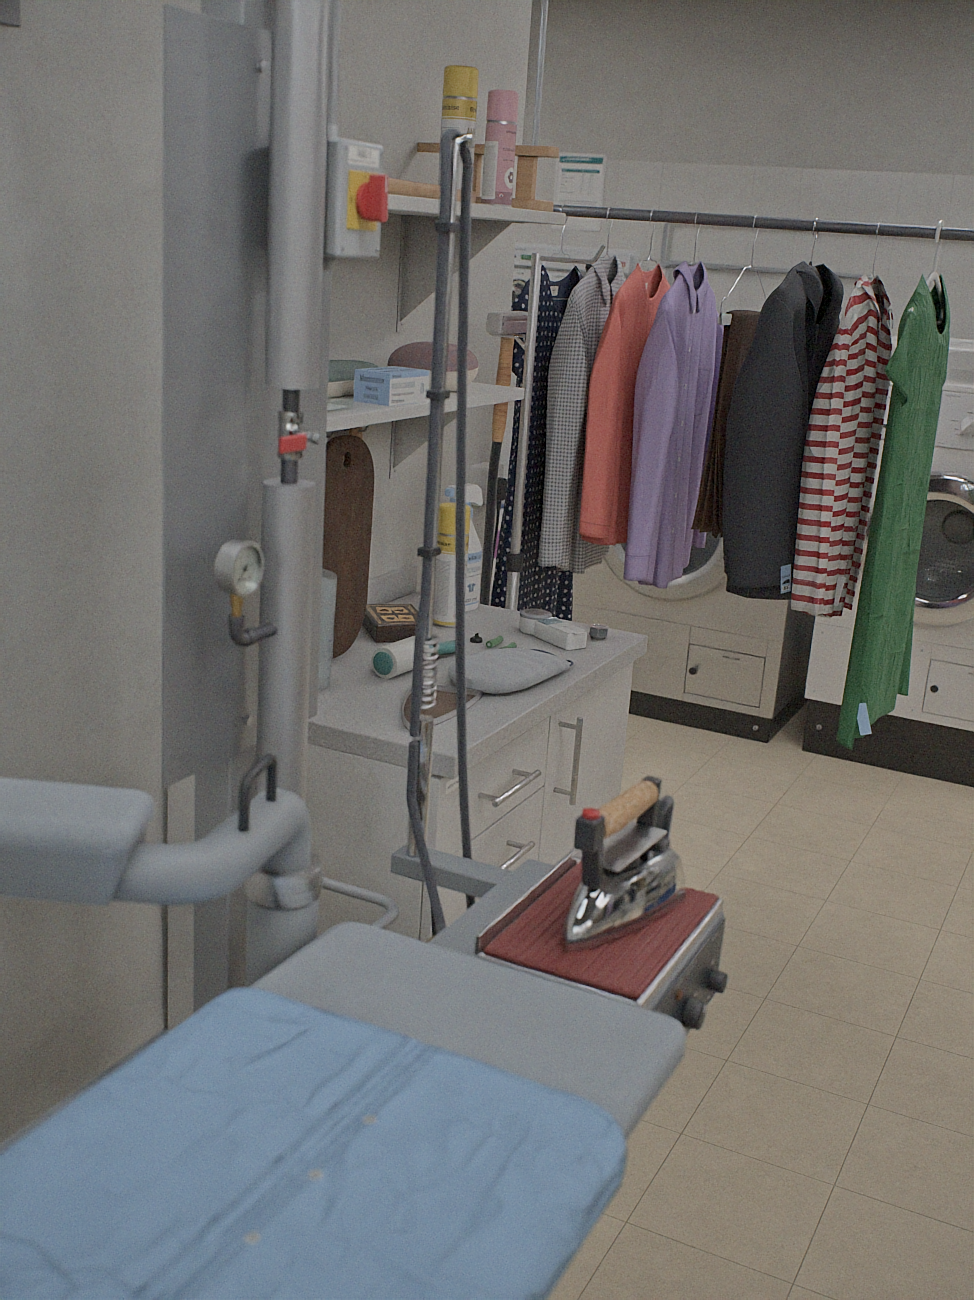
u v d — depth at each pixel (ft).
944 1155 8.931
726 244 19.427
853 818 14.251
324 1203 3.663
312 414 6.071
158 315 7.079
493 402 8.902
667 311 10.374
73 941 7.386
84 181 6.447
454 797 7.186
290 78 5.170
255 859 4.614
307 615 5.811
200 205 5.150
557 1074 4.327
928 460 10.464
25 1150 3.744
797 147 18.713
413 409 7.993
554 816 8.557
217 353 5.402
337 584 8.209
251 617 5.940
